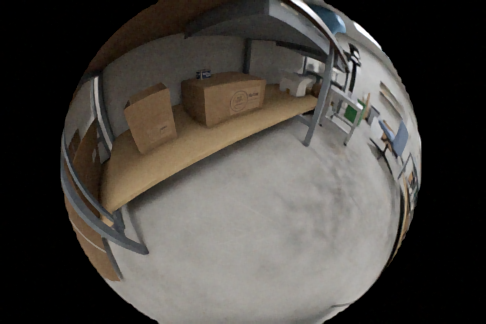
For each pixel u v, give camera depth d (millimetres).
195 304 226
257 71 1184
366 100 1849
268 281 361
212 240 497
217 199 640
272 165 811
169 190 645
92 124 284
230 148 891
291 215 594
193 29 298
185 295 260
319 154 915
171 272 342
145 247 385
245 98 694
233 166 789
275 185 714
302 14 110
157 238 451
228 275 384
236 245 490
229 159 824
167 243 447
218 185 696
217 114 638
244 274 392
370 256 242
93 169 358
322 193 680
